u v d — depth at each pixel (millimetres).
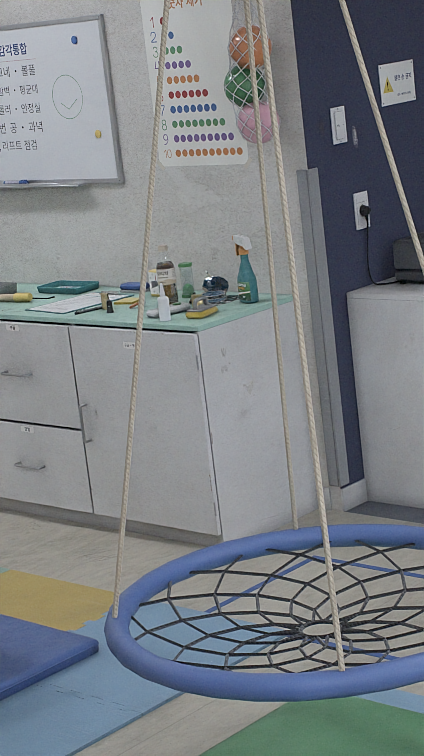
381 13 5639
